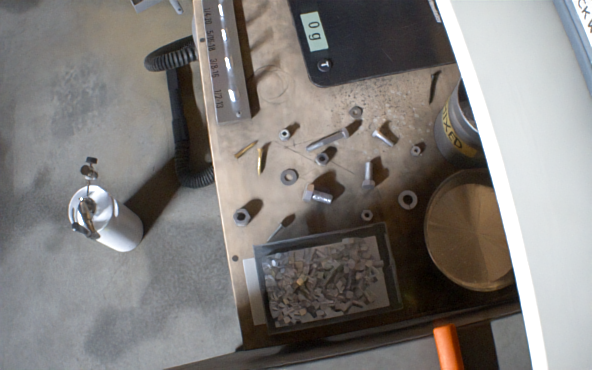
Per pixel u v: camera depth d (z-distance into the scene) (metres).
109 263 1.519
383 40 0.722
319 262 0.646
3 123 1.631
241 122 0.710
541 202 0.267
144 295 1.497
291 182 0.688
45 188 1.575
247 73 0.728
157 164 1.595
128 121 1.630
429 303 0.652
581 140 0.276
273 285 0.639
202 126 1.625
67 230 1.542
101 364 1.444
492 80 0.285
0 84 1.669
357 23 0.729
